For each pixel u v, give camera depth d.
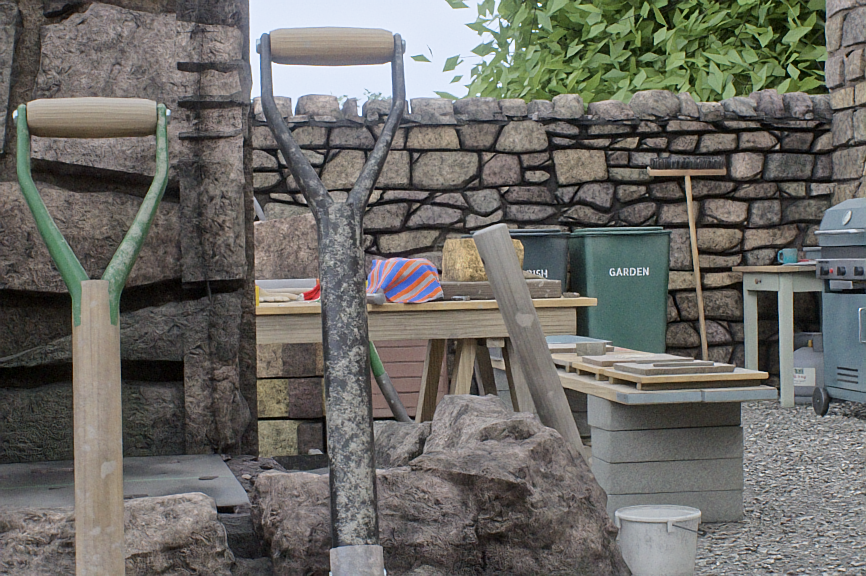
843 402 9.172
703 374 4.953
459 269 4.150
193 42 1.883
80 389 1.301
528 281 4.092
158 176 1.352
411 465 1.417
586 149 9.524
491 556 1.410
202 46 1.885
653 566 4.125
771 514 5.339
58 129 1.351
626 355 5.614
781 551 4.669
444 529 1.376
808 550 4.679
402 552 1.364
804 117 9.679
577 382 5.434
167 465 1.778
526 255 8.738
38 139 1.849
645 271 8.854
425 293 3.984
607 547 1.475
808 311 9.698
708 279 9.600
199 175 1.871
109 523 1.278
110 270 1.327
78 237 1.851
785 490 5.808
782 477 6.195
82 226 1.851
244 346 1.922
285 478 1.387
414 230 9.312
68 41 1.857
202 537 1.358
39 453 1.859
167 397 1.878
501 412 1.569
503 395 6.770
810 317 9.716
